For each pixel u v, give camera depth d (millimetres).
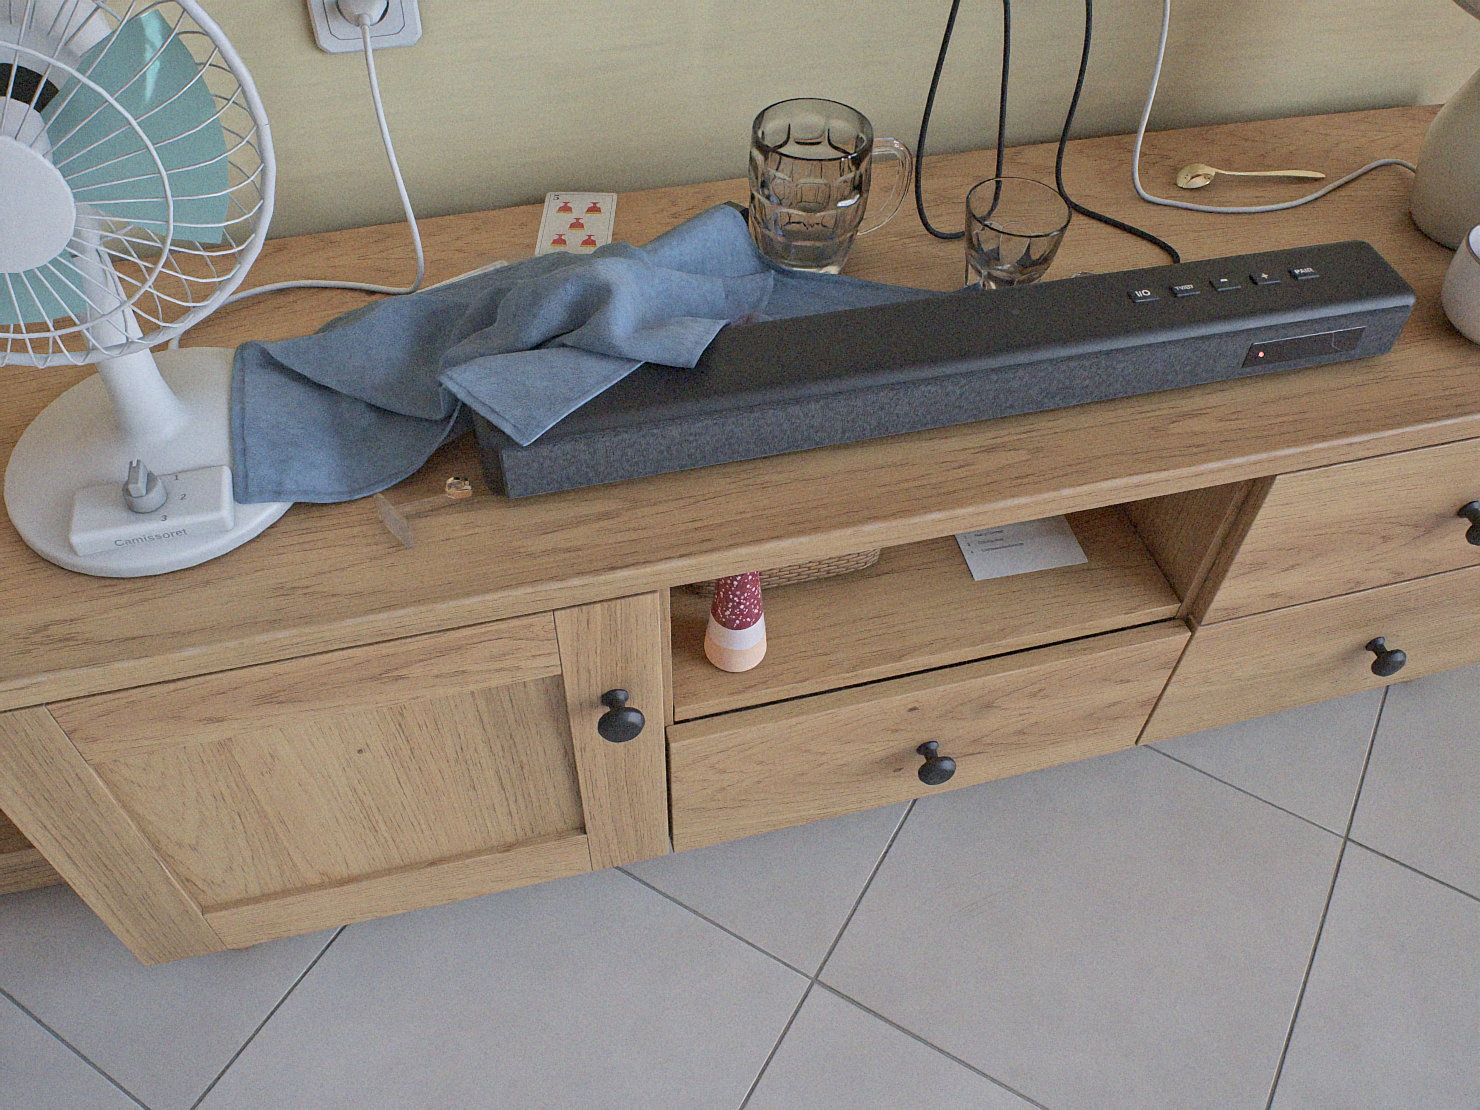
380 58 929
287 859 938
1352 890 1170
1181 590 1015
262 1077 1029
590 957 1110
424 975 1094
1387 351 909
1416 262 1012
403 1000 1078
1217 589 982
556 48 961
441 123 983
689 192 1044
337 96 943
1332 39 1144
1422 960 1123
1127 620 1014
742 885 1161
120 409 759
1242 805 1230
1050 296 859
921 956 1119
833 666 966
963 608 1008
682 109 1030
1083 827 1210
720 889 1158
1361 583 1038
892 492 817
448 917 1131
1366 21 1137
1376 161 1108
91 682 714
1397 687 1331
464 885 1026
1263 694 1154
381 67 935
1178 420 872
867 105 1074
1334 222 1047
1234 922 1146
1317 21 1124
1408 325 955
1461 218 994
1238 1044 1070
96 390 832
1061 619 1003
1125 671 1043
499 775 925
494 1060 1046
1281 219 1047
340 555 768
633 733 853
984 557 1044
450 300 898
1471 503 982
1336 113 1215
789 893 1157
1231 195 1069
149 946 971
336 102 946
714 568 786
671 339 792
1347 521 953
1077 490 825
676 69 1001
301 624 732
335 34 897
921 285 967
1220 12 1090
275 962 1096
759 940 1125
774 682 955
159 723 762
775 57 1016
